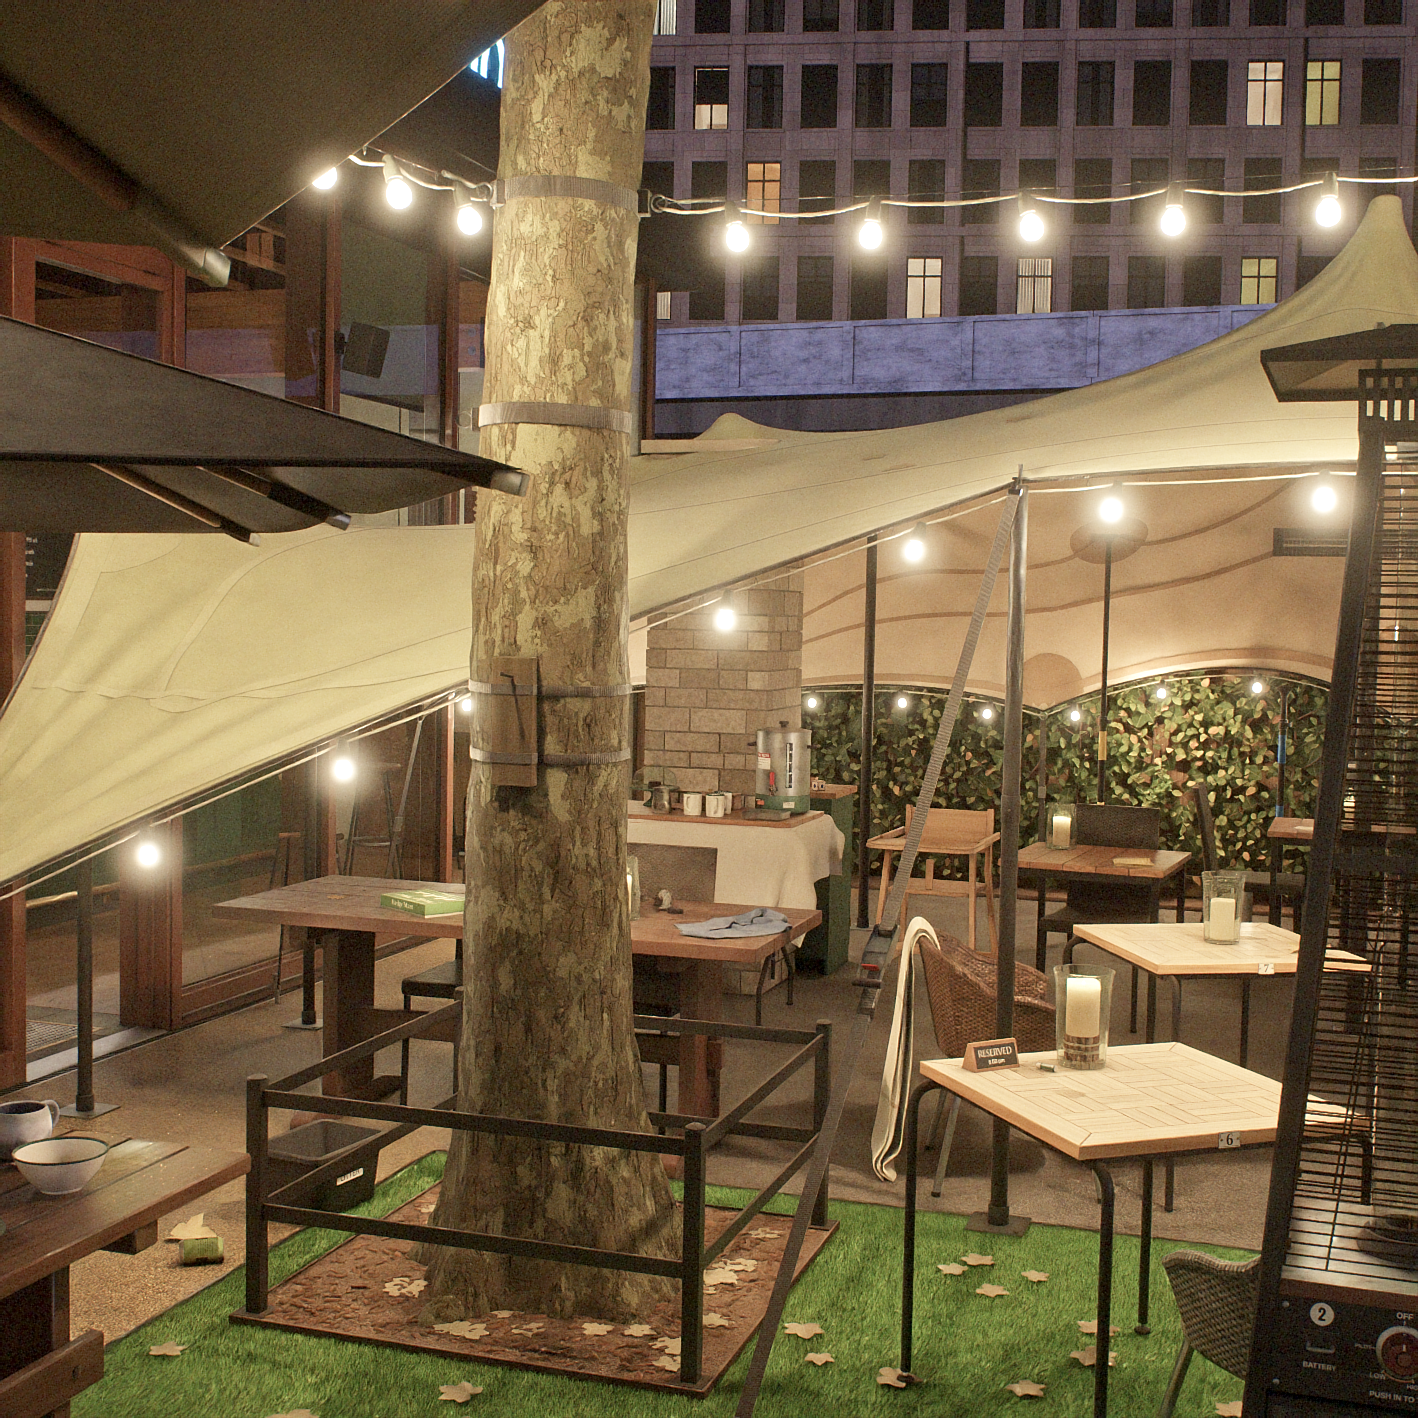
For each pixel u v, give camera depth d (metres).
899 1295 4.736
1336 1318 2.503
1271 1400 2.529
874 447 7.353
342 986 6.244
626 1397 4.082
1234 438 5.814
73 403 1.895
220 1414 3.970
